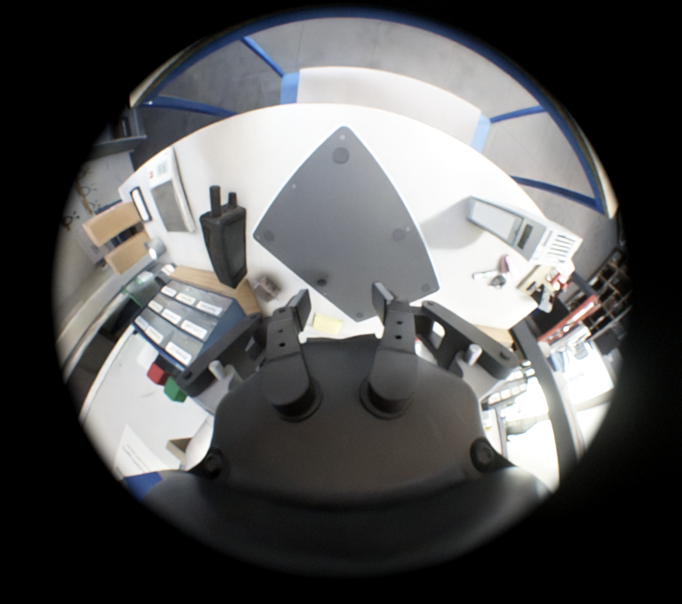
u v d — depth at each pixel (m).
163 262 0.294
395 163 0.116
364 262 0.201
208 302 0.297
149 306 0.192
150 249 0.206
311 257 0.205
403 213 0.142
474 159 0.083
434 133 0.079
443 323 0.057
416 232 0.156
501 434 0.170
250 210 0.176
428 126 0.075
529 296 0.182
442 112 0.239
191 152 0.090
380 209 0.143
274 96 0.329
